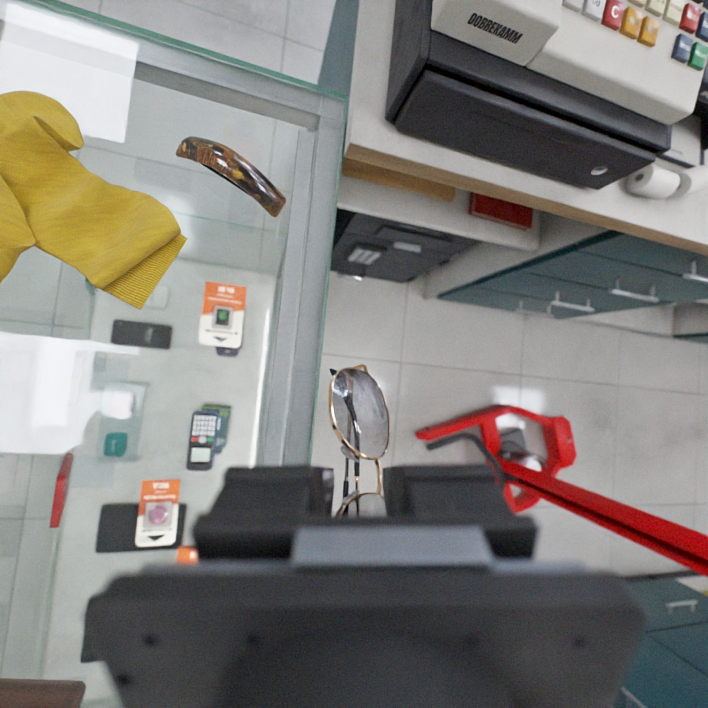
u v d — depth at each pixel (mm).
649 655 1108
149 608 60
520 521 75
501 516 77
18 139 243
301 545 71
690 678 1031
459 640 62
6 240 260
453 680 56
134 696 69
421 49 336
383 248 1005
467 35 339
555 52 350
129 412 834
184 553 603
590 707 68
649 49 375
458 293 1199
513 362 1535
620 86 379
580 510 1028
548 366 1590
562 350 1616
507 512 82
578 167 460
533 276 942
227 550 77
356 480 193
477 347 1486
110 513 867
